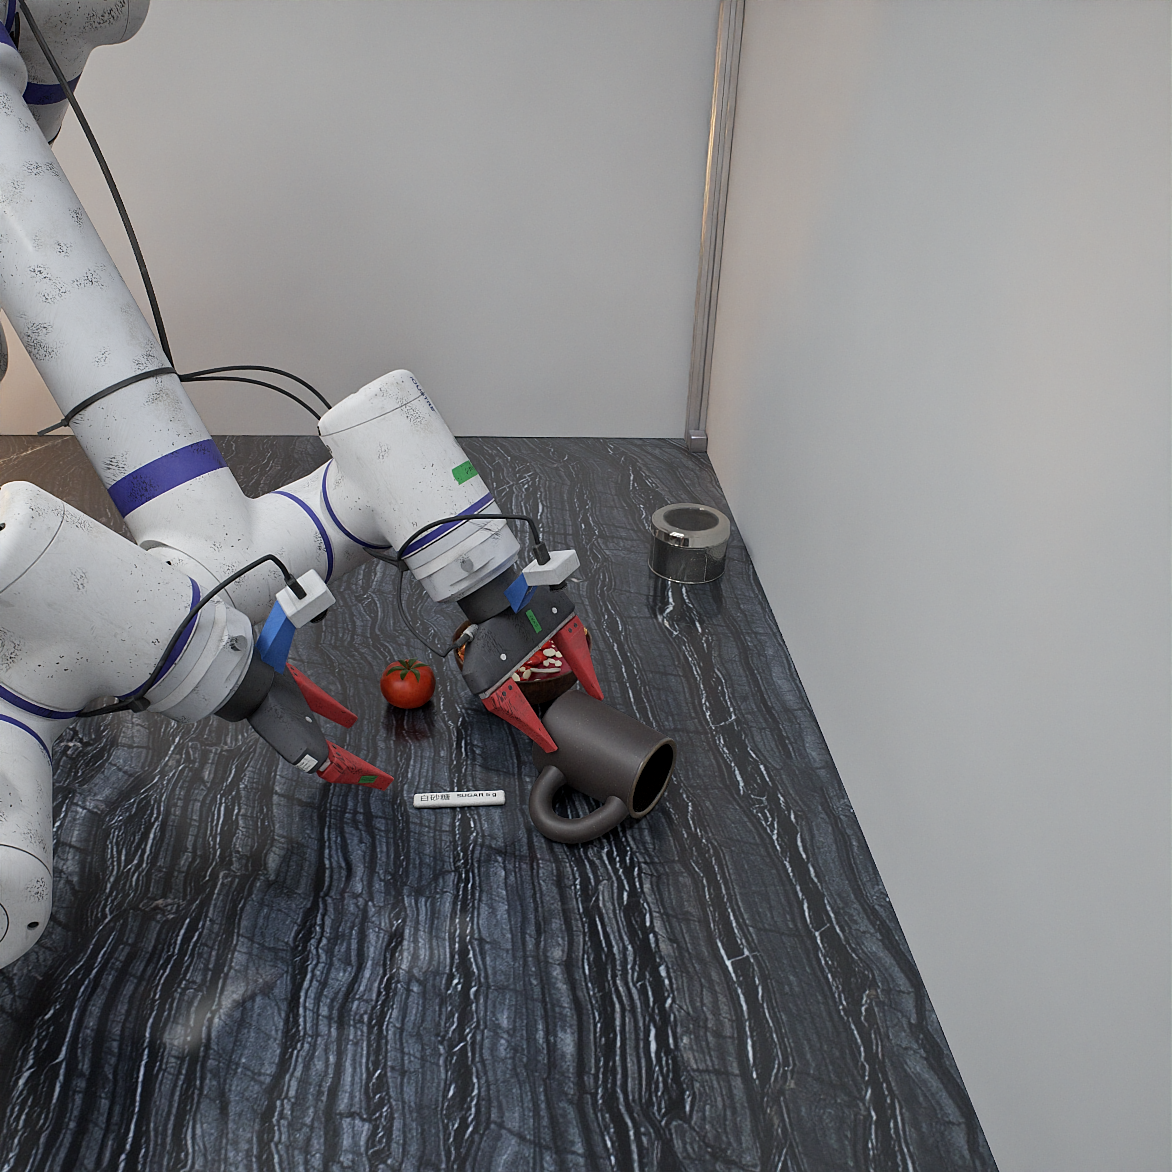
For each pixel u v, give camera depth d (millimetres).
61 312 831
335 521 949
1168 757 508
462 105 1507
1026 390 651
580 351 1701
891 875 887
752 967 825
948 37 761
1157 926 515
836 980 816
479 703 1117
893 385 882
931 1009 794
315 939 835
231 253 1592
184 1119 697
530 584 905
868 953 840
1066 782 604
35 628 663
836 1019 785
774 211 1281
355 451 894
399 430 889
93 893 867
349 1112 707
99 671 702
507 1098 720
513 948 834
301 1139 688
